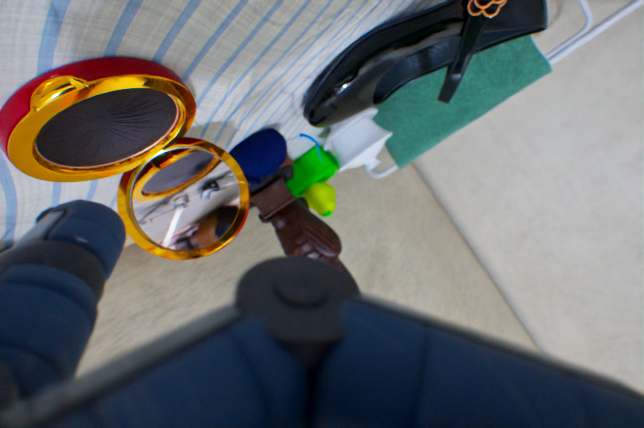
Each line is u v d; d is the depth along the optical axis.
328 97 0.234
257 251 0.455
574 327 1.102
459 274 0.979
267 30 0.146
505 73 0.508
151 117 0.137
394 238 0.782
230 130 0.224
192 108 0.147
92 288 0.055
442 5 0.215
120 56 0.107
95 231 0.064
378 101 0.281
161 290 0.337
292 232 0.355
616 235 0.937
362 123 0.395
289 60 0.186
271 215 0.359
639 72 0.784
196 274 0.373
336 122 0.266
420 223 0.950
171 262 0.359
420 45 0.222
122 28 0.098
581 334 1.098
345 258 0.598
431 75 0.564
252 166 0.257
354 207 0.714
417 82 0.577
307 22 0.162
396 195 0.921
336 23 0.182
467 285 0.983
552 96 0.890
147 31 0.105
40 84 0.093
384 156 1.002
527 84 0.505
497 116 0.978
